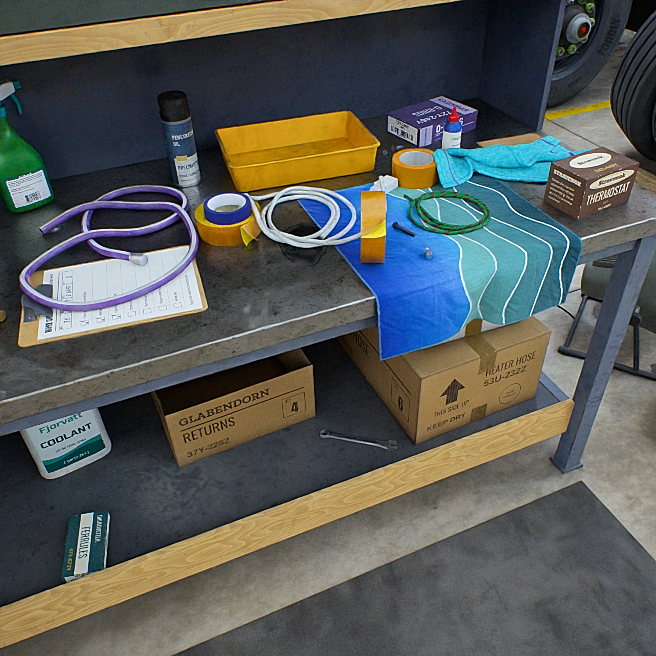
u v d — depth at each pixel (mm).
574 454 1844
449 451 1636
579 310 2438
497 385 1700
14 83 1300
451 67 1790
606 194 1319
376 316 1207
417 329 1207
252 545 1537
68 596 1377
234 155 1614
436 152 1431
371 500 1627
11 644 1537
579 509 1772
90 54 1416
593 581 1608
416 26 1678
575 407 1747
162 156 1615
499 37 1716
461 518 1768
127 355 1033
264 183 1458
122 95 1493
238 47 1532
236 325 1084
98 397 1062
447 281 1173
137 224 1363
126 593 1452
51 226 1340
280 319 1093
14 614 1342
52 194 1450
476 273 1185
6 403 963
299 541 1728
